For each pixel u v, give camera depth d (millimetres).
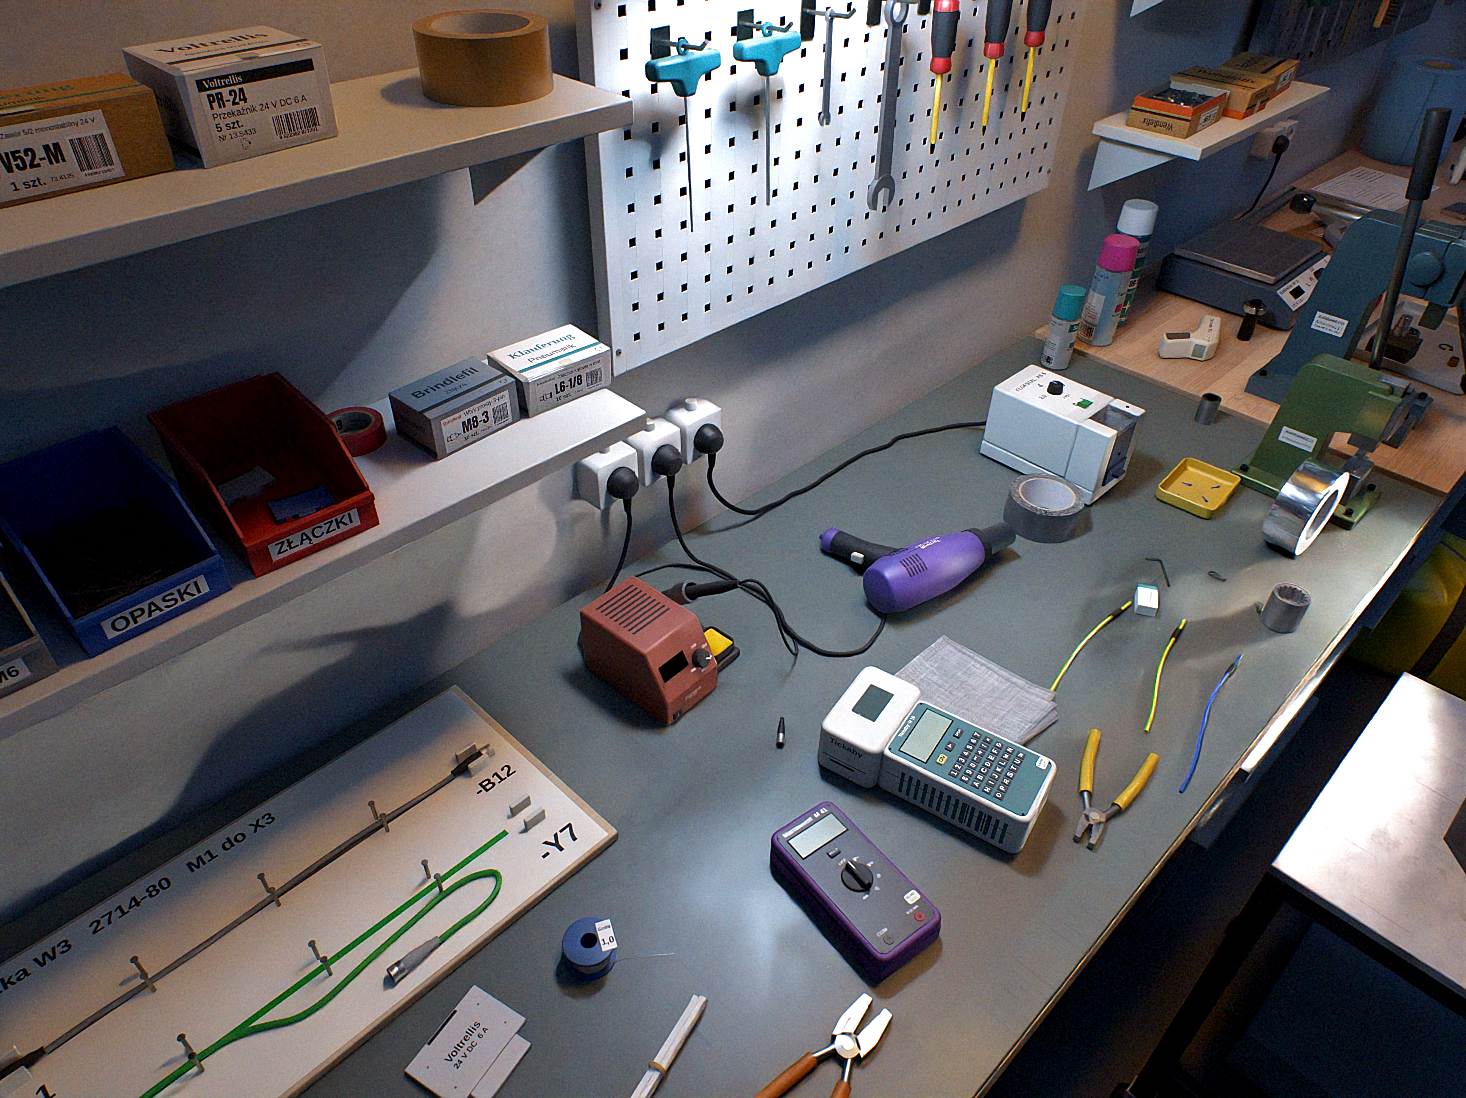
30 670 683
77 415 818
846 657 1266
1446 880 1196
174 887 988
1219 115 1754
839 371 1586
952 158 1489
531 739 1155
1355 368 1440
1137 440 1671
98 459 808
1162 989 1842
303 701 1127
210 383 884
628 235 1084
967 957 955
